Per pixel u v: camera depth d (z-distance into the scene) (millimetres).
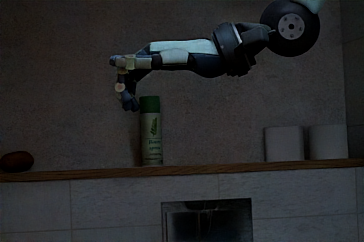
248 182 2571
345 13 2813
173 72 2722
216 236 2524
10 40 2619
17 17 2626
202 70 1105
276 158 2648
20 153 2534
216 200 2536
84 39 2667
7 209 2420
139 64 1093
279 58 2798
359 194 2644
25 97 2622
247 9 2781
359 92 2743
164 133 2709
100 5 2681
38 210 2438
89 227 2467
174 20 2729
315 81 2821
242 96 2767
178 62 1093
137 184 2501
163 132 2708
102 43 2678
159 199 2513
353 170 2643
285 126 2644
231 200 2545
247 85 2772
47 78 2639
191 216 2511
